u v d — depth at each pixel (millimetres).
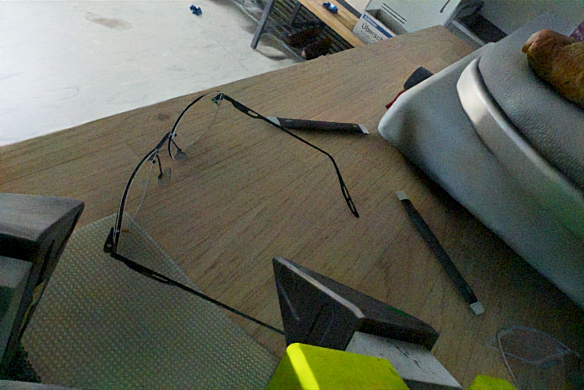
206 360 174
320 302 106
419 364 87
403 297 253
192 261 204
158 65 1780
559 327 304
